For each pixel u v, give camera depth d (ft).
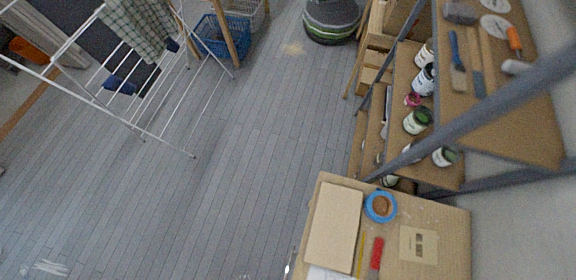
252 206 5.096
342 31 6.644
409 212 2.326
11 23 5.210
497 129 1.585
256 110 6.156
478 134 1.565
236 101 6.277
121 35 2.828
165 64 6.866
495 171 2.151
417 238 2.209
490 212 2.074
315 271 2.090
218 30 7.510
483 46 1.934
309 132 5.890
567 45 0.777
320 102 6.281
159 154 5.596
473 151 1.580
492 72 1.802
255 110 6.156
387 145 2.738
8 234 4.699
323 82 6.576
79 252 4.591
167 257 4.607
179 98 6.318
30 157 5.515
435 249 2.163
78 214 4.932
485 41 1.963
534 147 1.525
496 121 1.614
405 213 2.321
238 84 6.526
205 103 6.247
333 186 2.381
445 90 1.728
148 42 3.163
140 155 5.579
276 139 5.799
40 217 4.879
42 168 5.391
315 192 2.416
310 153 5.648
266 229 4.891
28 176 5.294
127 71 4.536
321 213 2.264
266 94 6.380
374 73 5.887
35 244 4.629
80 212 4.952
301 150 5.679
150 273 4.466
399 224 2.276
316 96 6.364
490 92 1.711
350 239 2.160
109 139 5.761
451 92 1.721
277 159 5.575
